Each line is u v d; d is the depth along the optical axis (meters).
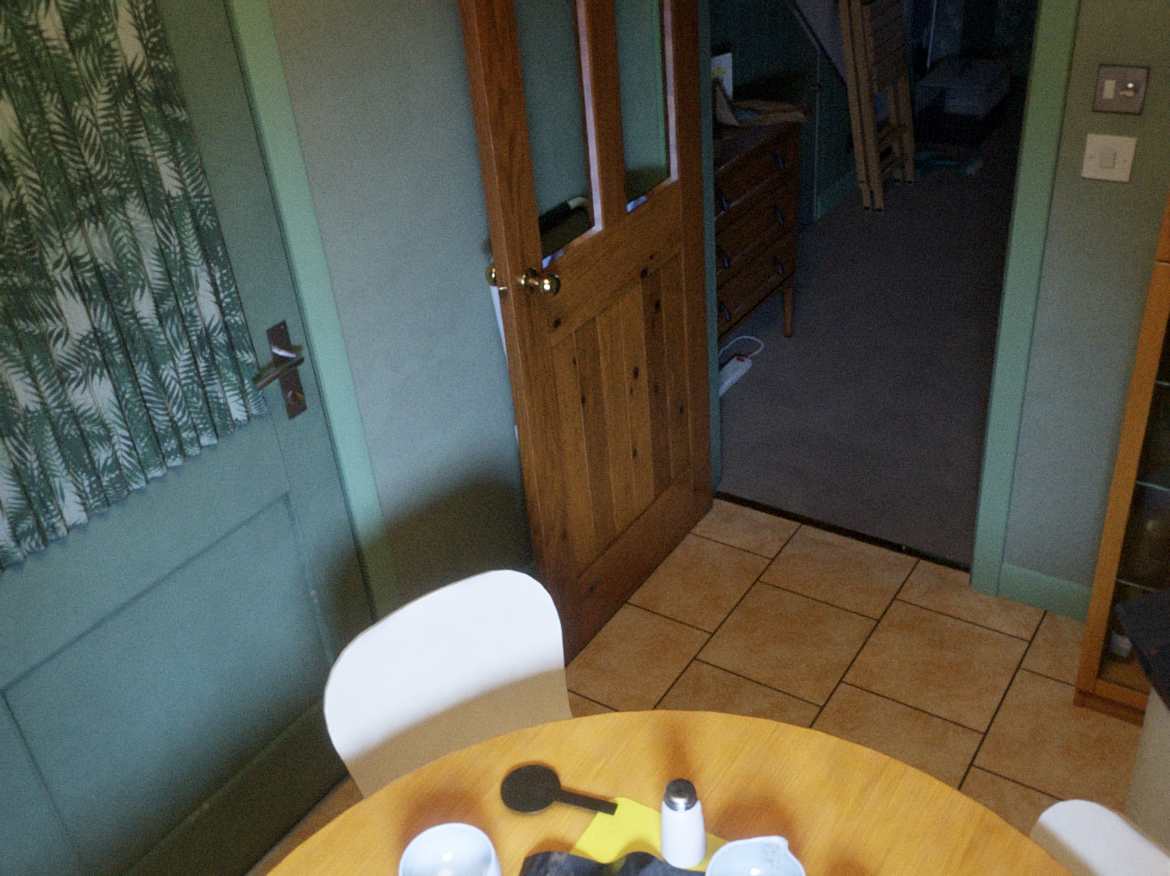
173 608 2.063
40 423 1.738
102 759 2.015
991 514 2.789
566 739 1.620
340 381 2.235
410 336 2.398
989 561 2.854
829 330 4.150
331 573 2.369
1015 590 2.865
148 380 1.876
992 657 2.725
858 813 1.479
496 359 2.665
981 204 4.998
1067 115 2.275
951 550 3.064
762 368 3.957
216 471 2.054
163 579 2.029
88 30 1.656
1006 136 5.675
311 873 1.468
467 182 2.434
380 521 2.430
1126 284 2.368
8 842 1.887
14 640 1.805
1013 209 2.420
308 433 2.219
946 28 6.031
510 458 2.808
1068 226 2.375
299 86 2.007
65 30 1.632
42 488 1.763
